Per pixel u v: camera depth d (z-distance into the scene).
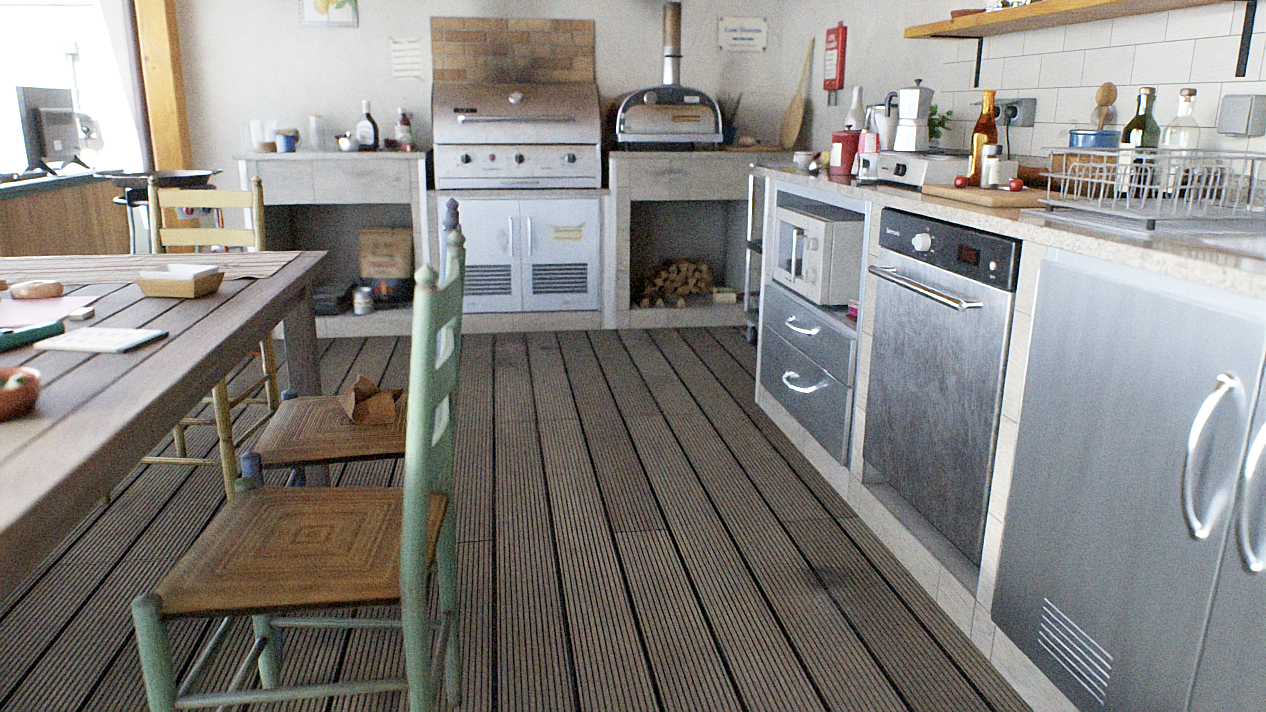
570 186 4.260
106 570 2.088
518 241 4.275
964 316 1.801
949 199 1.970
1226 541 1.138
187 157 4.423
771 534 2.302
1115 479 1.344
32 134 3.629
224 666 1.732
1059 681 1.496
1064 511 1.472
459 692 1.619
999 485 1.708
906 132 2.492
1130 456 1.309
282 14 4.453
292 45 4.500
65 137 3.908
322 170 4.048
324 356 3.941
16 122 4.397
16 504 0.750
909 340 2.050
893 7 3.501
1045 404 1.516
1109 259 1.330
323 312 4.311
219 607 1.151
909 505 2.247
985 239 1.704
